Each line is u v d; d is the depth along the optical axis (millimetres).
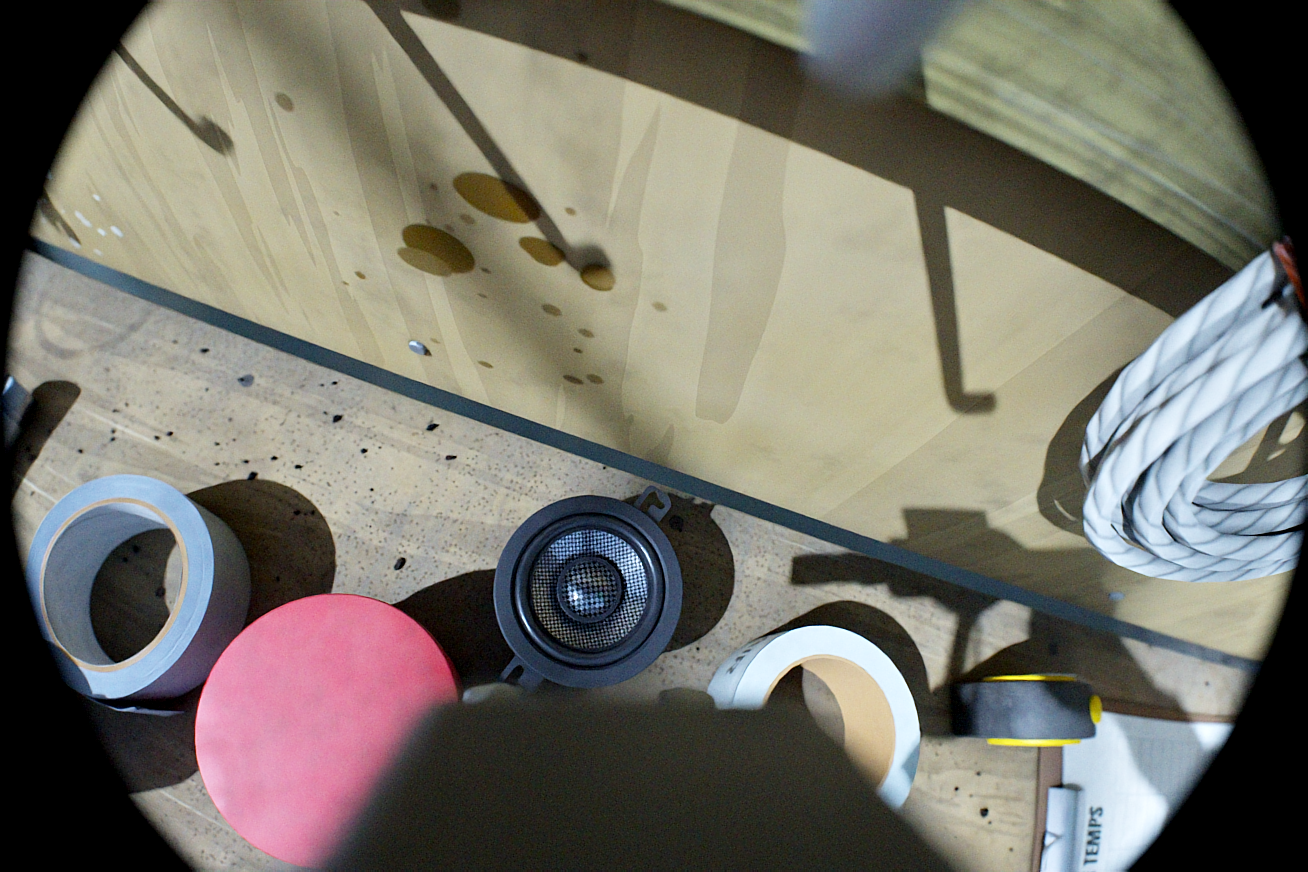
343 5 142
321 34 152
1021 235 150
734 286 199
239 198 229
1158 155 99
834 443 270
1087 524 148
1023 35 91
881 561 371
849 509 326
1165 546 145
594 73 145
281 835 191
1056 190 136
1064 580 332
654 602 280
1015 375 197
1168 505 133
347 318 294
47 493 274
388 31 147
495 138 171
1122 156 102
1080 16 84
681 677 313
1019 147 109
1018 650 362
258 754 202
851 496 312
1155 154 99
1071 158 107
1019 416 215
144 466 297
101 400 306
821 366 223
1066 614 934
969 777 317
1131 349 170
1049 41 90
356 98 170
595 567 289
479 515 329
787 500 338
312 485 316
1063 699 283
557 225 197
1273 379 94
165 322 338
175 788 232
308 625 228
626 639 272
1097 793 321
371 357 326
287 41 156
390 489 325
